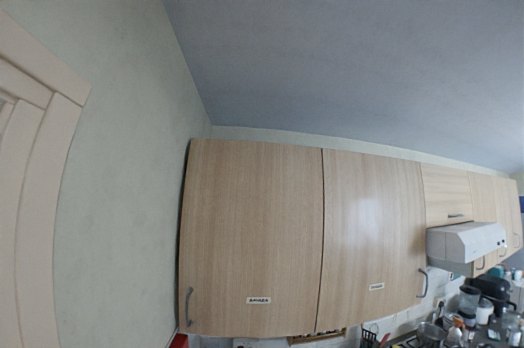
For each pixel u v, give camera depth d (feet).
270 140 2.779
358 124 2.315
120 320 0.602
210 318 1.276
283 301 1.358
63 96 0.334
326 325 1.315
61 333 0.287
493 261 1.564
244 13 0.883
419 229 1.595
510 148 1.756
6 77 0.168
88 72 0.437
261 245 1.462
